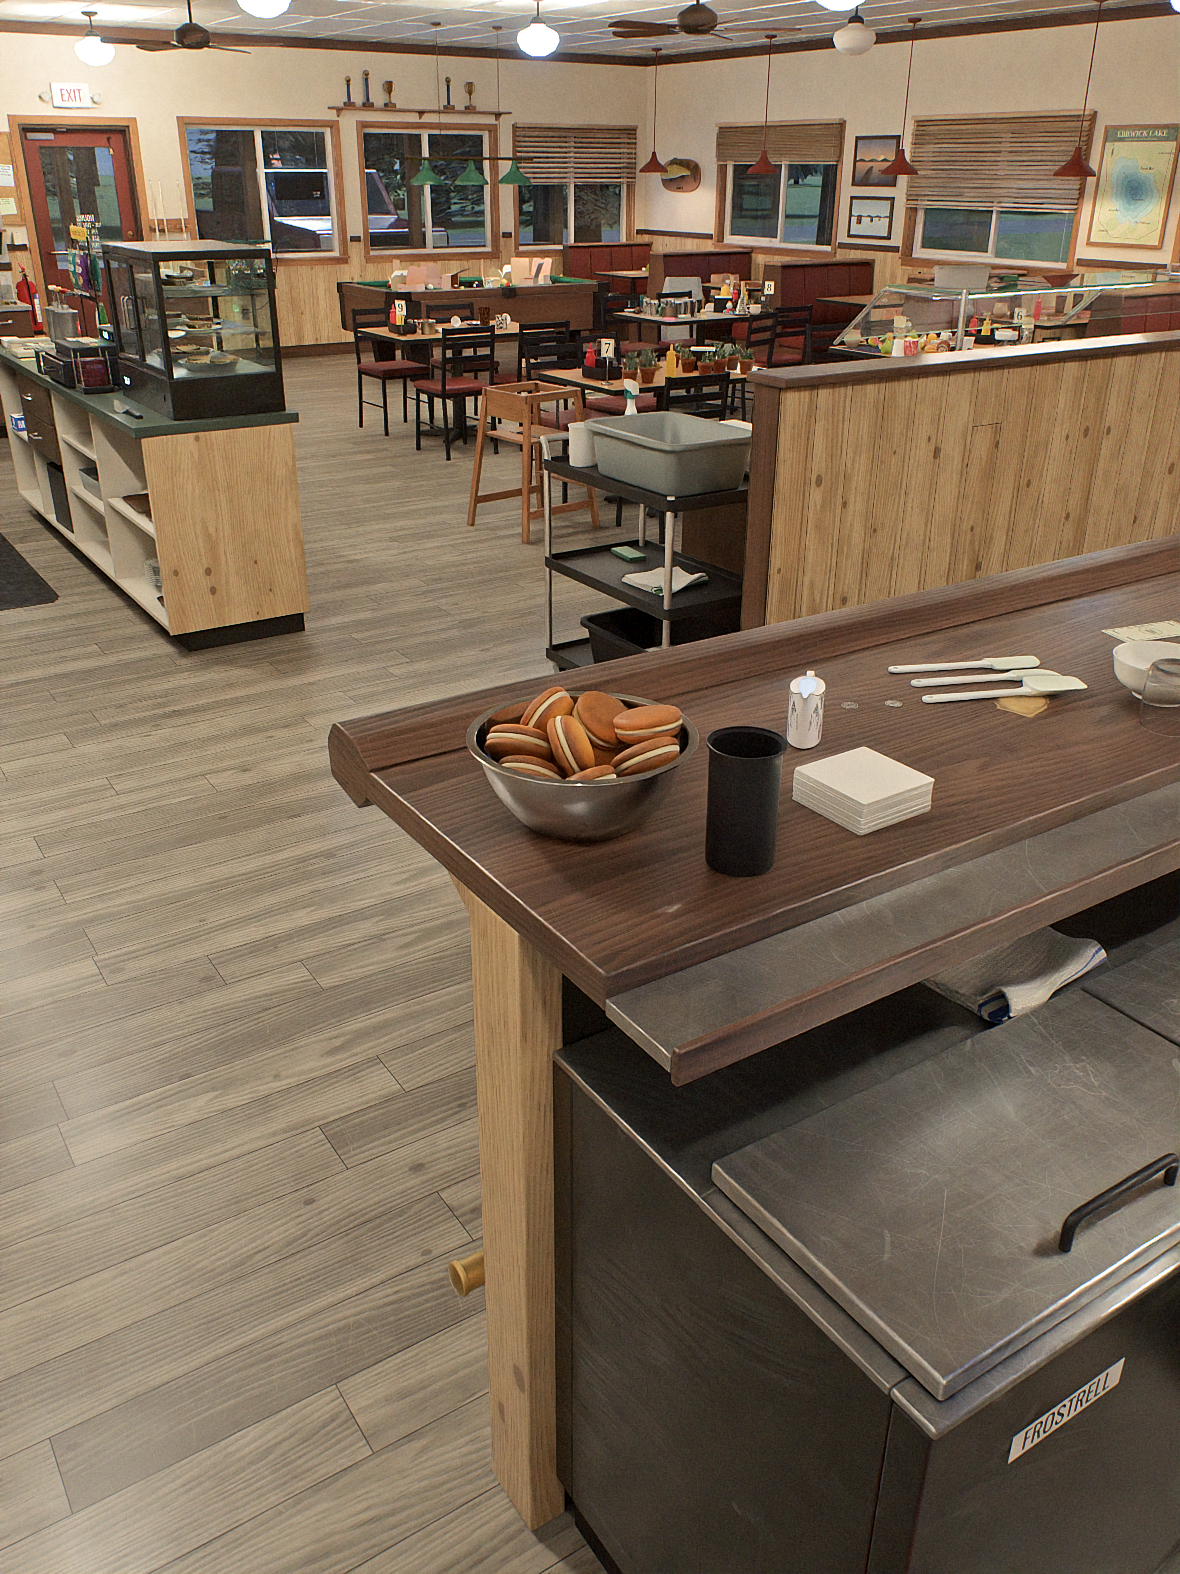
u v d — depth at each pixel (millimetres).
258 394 5031
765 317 9305
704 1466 1427
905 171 10830
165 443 4855
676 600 4242
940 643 2162
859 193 12160
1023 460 4421
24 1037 2916
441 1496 1914
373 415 10232
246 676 4985
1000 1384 1099
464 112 13190
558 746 1496
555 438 4544
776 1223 1229
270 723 4566
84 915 3391
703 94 13629
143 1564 1818
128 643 5323
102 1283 2275
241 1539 1852
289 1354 2141
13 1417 2031
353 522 7151
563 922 1357
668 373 7003
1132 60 9649
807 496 3933
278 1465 1958
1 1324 2194
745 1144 1367
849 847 1510
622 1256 1478
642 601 4180
